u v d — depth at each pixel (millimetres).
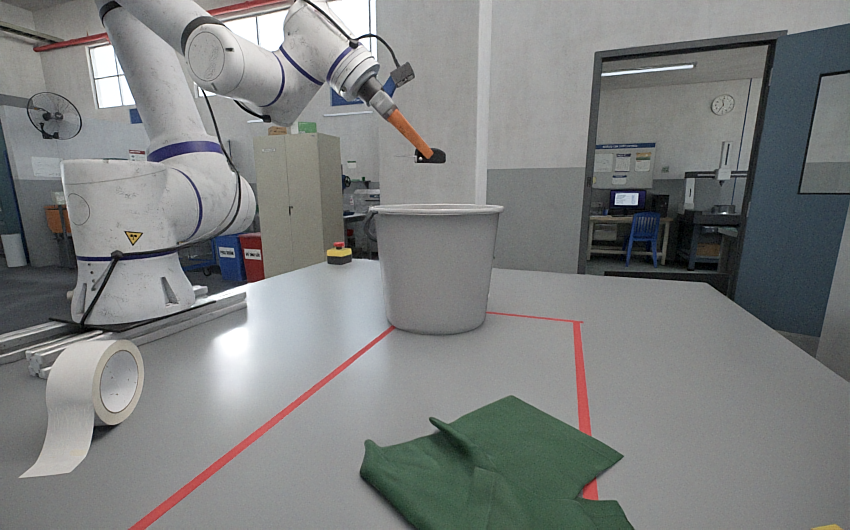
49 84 11327
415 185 3045
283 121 792
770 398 528
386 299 807
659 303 968
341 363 637
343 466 400
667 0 2581
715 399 526
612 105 6503
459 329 764
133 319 701
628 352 678
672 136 6293
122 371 508
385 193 3147
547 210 3097
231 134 9375
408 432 456
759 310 2645
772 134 2468
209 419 482
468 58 2729
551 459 405
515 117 3048
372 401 523
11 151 5794
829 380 577
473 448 390
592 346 704
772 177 2499
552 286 1139
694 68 5319
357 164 8355
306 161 4344
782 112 2423
